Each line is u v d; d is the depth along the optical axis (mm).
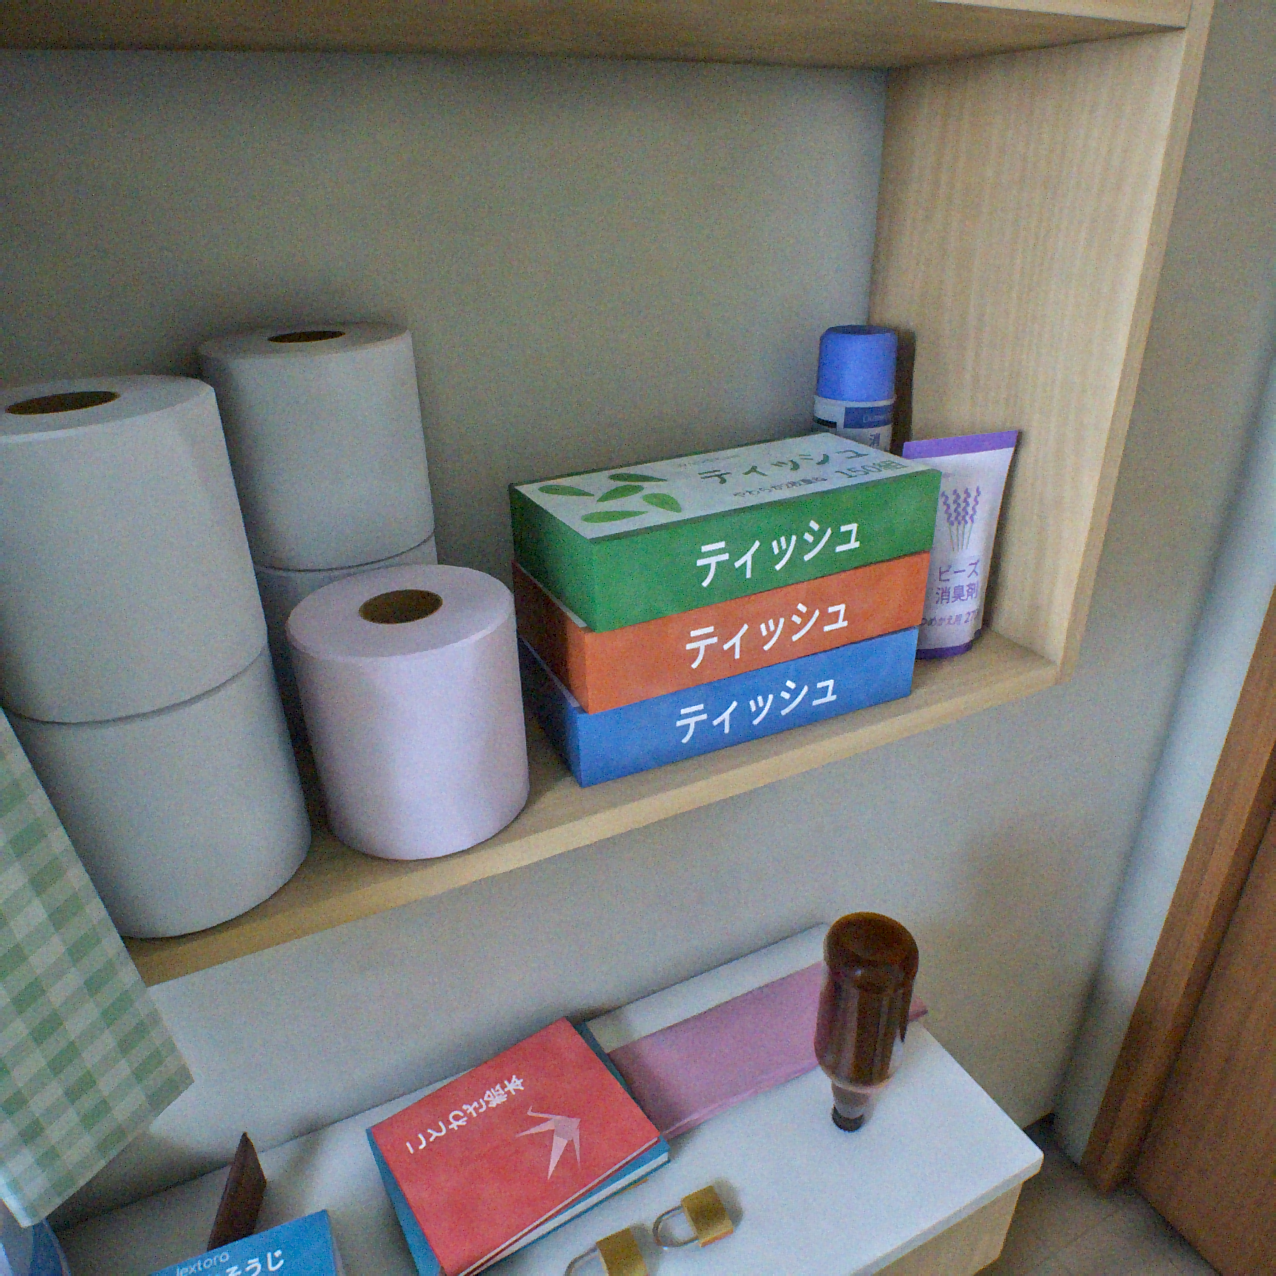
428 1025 851
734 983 987
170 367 541
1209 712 1196
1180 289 910
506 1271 724
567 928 882
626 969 945
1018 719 1081
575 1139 779
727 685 543
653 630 501
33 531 334
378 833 468
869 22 457
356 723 437
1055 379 601
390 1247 742
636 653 502
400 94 537
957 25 467
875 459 583
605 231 626
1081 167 548
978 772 1088
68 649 357
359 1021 812
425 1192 739
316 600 481
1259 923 1243
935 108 639
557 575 512
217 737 404
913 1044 911
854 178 695
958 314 664
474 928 828
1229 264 929
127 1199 775
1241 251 930
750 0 396
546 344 640
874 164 698
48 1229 713
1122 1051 1447
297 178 531
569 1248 740
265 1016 763
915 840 1086
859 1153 808
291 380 467
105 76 471
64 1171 333
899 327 722
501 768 481
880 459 582
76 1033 329
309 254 550
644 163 619
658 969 968
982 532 633
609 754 527
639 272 649
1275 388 1032
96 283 507
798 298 716
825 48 550
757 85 632
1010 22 458
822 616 555
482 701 455
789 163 666
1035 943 1334
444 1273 663
